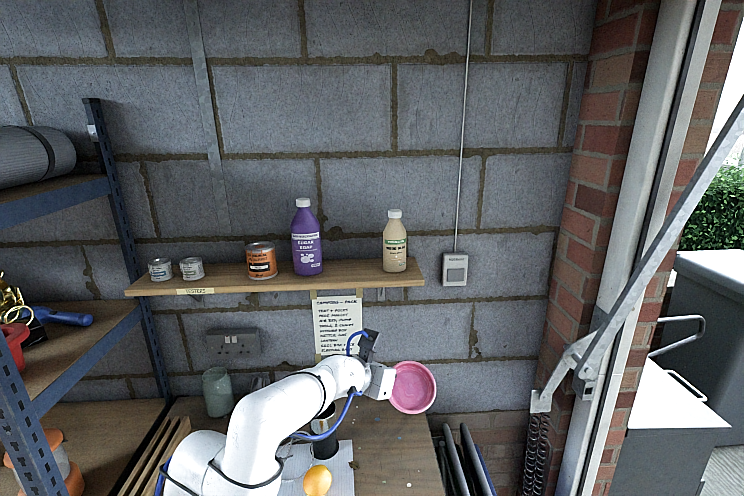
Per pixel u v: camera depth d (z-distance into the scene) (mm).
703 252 2010
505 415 1306
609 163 860
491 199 1035
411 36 886
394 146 971
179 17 846
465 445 1179
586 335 930
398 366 913
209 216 1006
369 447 1001
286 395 541
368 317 1140
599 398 996
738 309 1712
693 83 734
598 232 907
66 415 1120
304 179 987
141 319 1091
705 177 745
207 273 982
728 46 780
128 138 927
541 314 1172
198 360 1158
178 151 944
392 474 925
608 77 854
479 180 1015
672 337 2087
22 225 985
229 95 907
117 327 935
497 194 1031
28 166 768
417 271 978
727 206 2540
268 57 884
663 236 784
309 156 967
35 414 690
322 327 1140
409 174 998
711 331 1852
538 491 1258
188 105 909
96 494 886
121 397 1188
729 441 1987
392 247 946
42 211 721
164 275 939
